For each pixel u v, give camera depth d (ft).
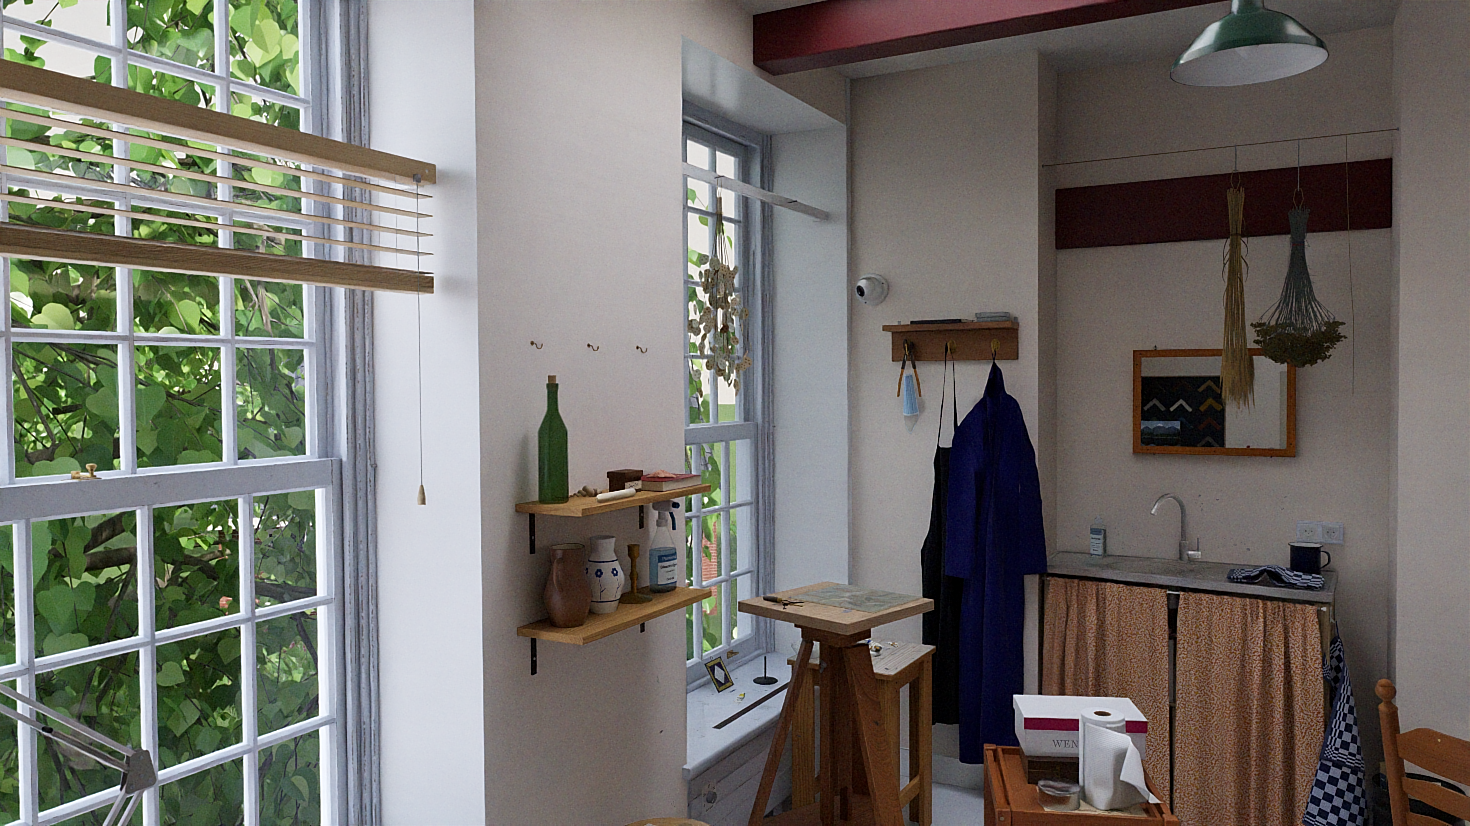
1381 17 11.807
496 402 7.933
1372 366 12.235
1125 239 13.425
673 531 10.196
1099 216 13.573
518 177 8.141
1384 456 12.200
